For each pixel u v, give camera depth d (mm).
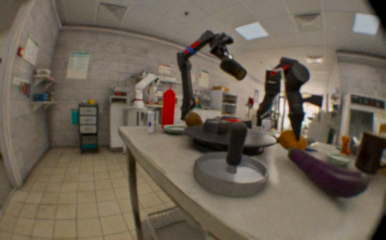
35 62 1009
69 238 467
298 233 64
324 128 2163
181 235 554
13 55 482
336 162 172
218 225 110
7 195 387
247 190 142
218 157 260
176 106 2842
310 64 2447
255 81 5750
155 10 1778
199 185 175
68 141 2084
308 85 4324
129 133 450
